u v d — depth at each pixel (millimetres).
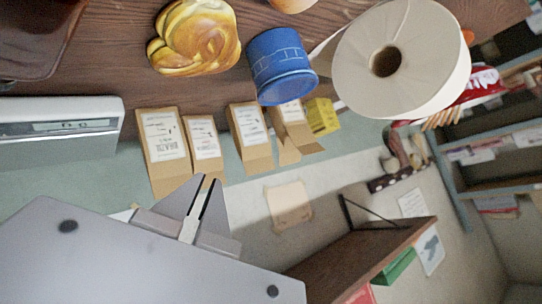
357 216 1183
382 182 1285
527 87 1640
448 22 365
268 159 697
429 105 416
